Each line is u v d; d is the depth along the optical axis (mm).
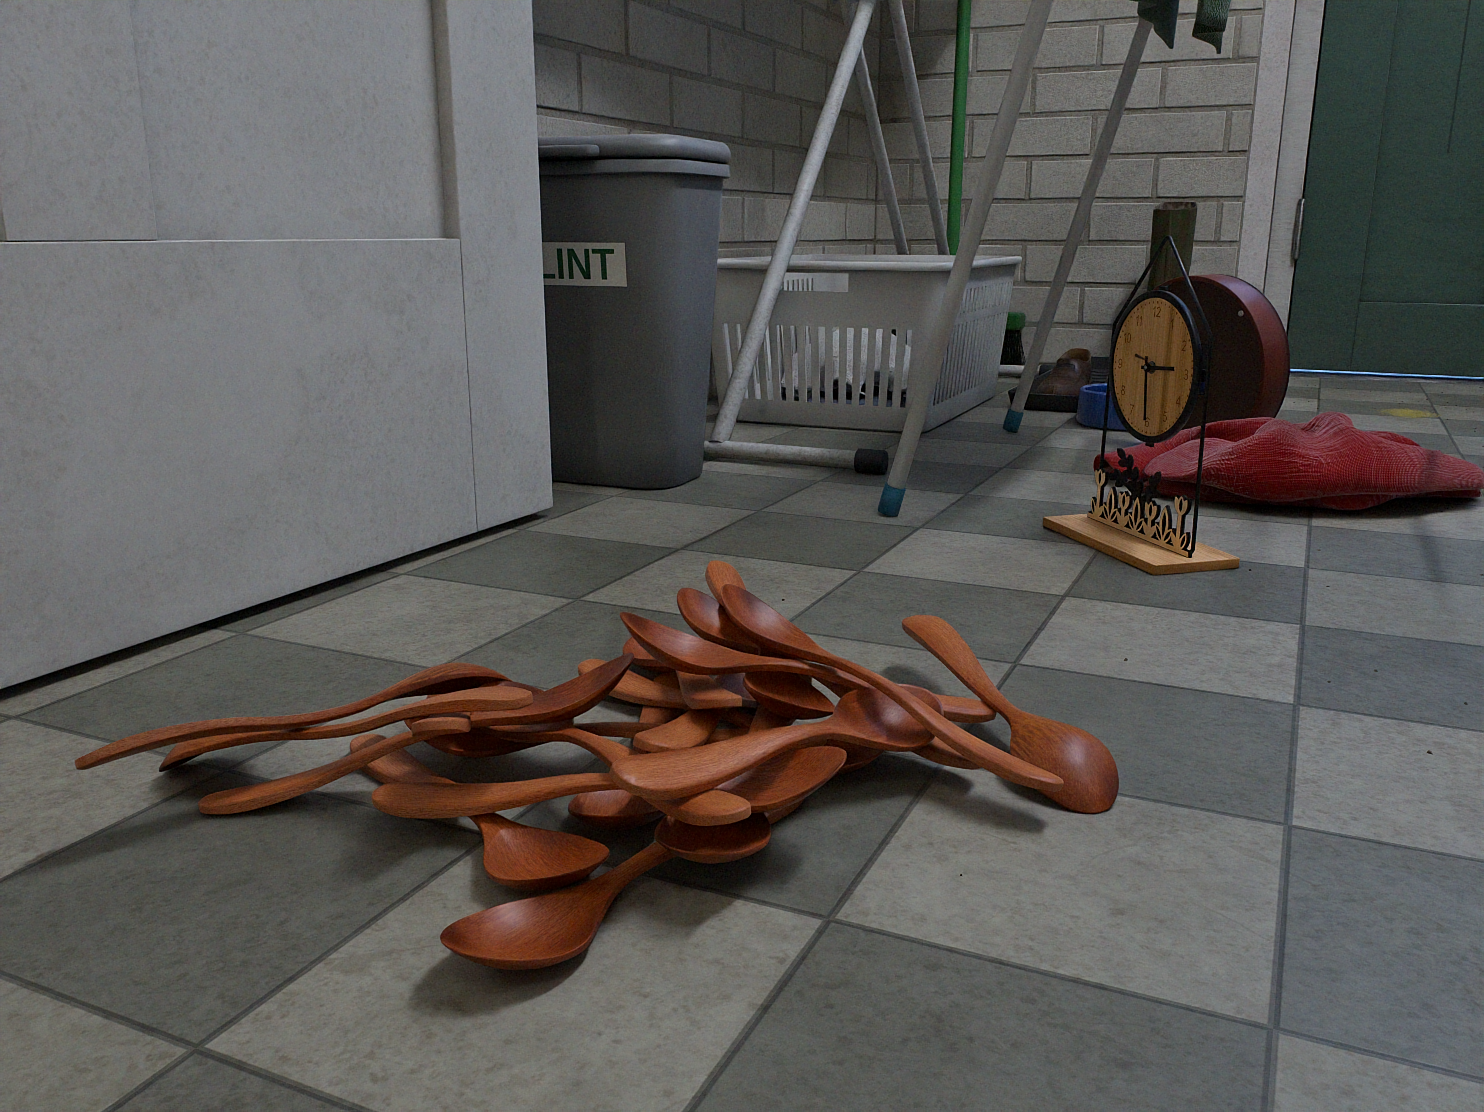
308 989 408
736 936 439
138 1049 378
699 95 1681
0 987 409
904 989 408
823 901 462
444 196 929
